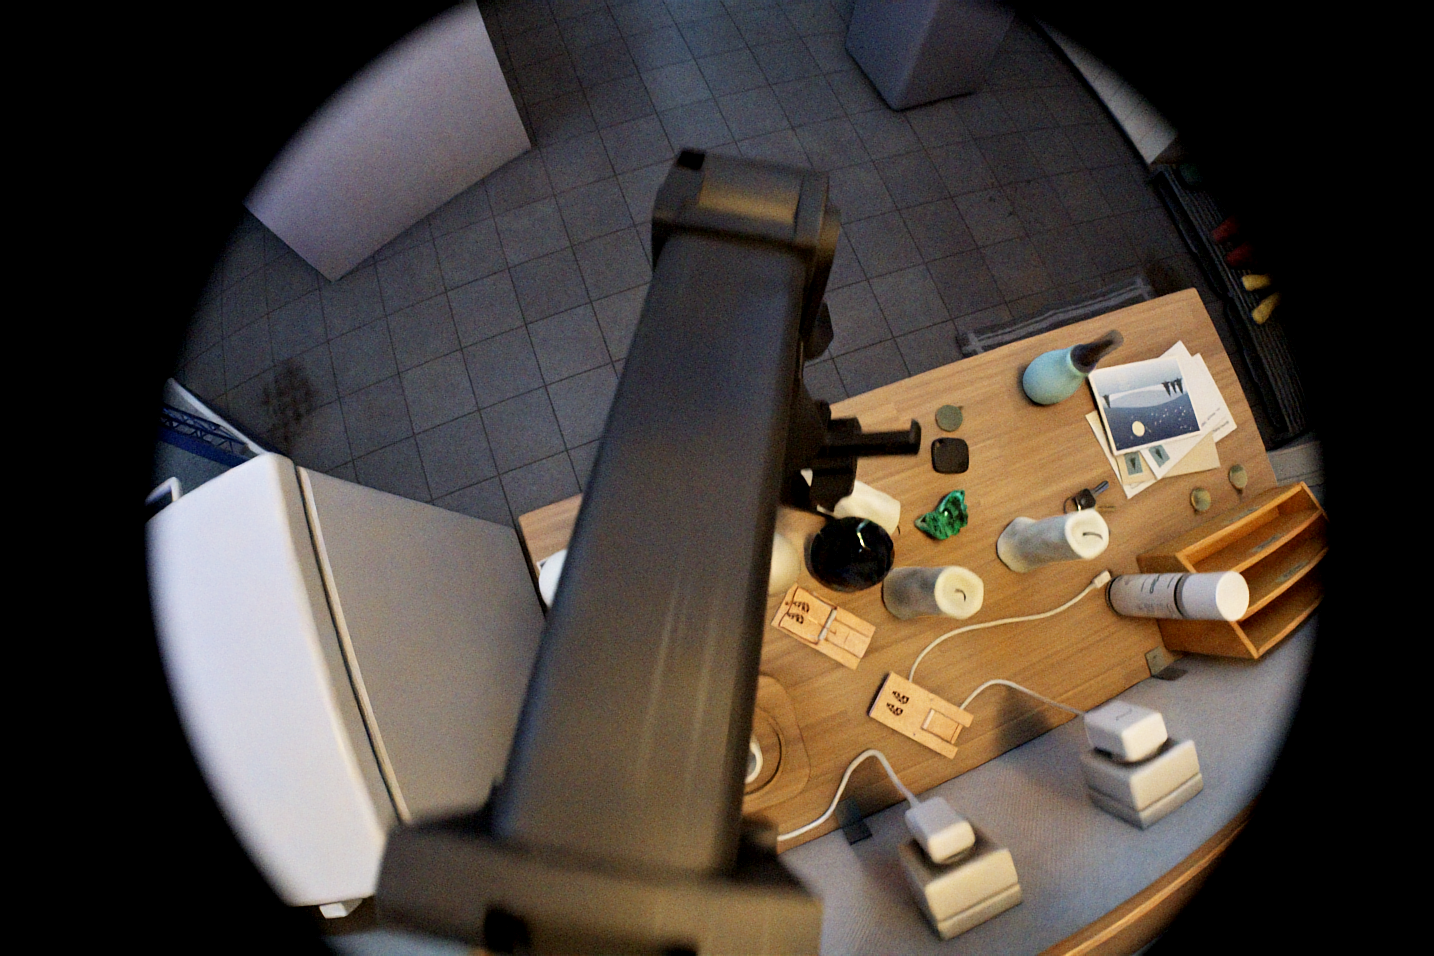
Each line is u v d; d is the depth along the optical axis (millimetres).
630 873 91
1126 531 563
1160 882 257
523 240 1478
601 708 107
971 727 530
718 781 103
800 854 495
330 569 593
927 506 555
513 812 97
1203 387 584
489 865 88
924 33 1281
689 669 112
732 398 144
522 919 131
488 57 1158
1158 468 567
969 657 538
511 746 105
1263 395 1512
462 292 1451
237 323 1410
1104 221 1588
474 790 722
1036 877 338
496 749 834
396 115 1133
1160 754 341
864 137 1575
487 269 1462
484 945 86
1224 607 404
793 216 185
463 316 1442
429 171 1351
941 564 548
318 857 493
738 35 1608
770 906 90
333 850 496
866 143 1572
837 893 413
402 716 629
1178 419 574
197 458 1179
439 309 1442
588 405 1428
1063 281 1548
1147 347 593
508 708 937
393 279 1447
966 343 1487
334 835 498
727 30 1609
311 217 1205
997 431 569
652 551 123
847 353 1481
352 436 1387
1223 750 363
